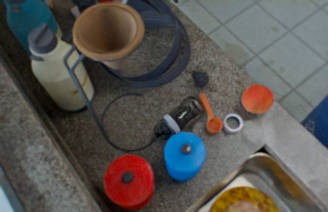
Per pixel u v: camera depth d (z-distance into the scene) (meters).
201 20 2.128
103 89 0.905
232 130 0.823
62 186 0.501
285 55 1.994
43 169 0.514
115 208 0.759
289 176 0.823
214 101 0.883
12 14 0.739
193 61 0.943
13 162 0.520
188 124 0.853
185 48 0.965
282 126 0.847
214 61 0.942
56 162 0.519
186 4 2.193
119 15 0.531
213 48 0.963
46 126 0.781
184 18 1.017
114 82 0.915
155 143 0.831
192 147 0.710
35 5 0.748
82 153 0.821
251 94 0.817
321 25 2.096
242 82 0.909
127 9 0.517
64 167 0.515
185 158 0.699
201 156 0.701
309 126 1.276
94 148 0.827
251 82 0.909
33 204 0.489
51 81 0.704
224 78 0.916
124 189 0.652
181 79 0.916
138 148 0.818
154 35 0.988
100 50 0.562
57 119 0.865
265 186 0.948
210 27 2.101
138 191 0.650
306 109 1.826
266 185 0.948
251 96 0.815
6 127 0.547
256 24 2.107
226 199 0.919
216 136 0.837
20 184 0.503
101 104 0.884
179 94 0.894
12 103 0.568
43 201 0.491
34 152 0.527
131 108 0.877
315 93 1.871
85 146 0.829
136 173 0.666
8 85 0.585
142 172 0.667
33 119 0.553
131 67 0.937
